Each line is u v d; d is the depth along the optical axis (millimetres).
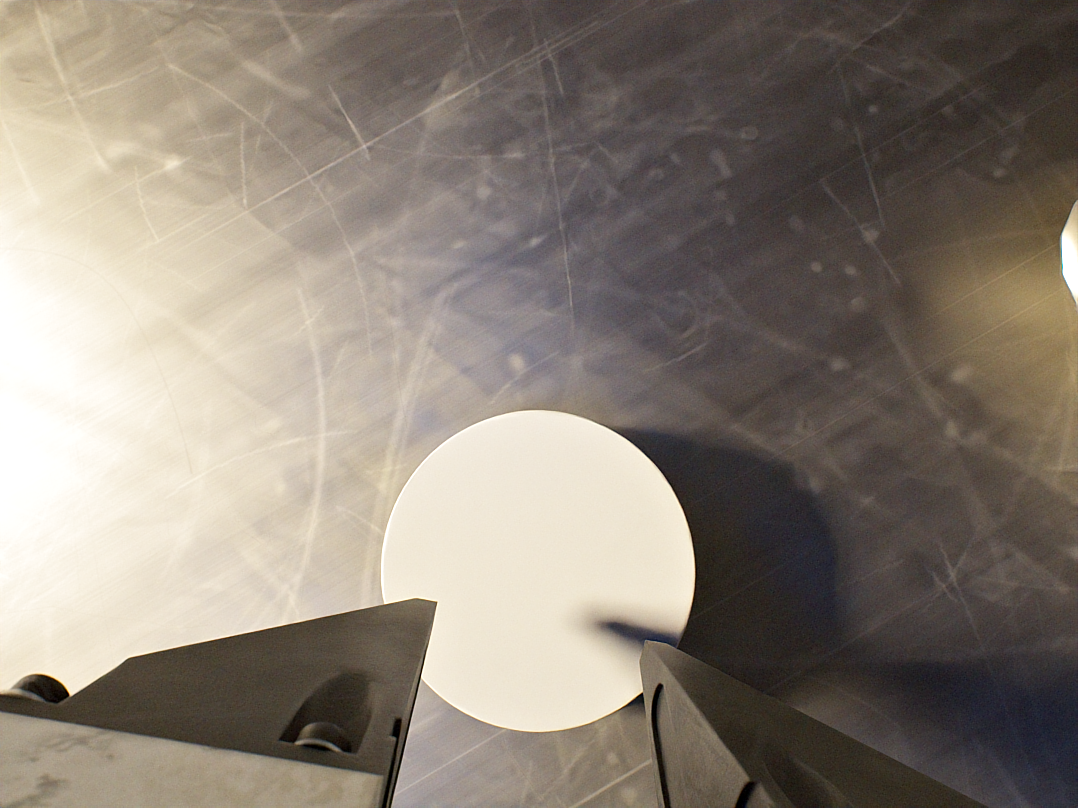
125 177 179
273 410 173
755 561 167
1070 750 161
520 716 141
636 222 175
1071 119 175
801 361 171
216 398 173
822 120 176
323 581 169
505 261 175
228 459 172
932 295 171
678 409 170
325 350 174
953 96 176
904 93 176
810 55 178
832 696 164
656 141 176
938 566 166
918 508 167
